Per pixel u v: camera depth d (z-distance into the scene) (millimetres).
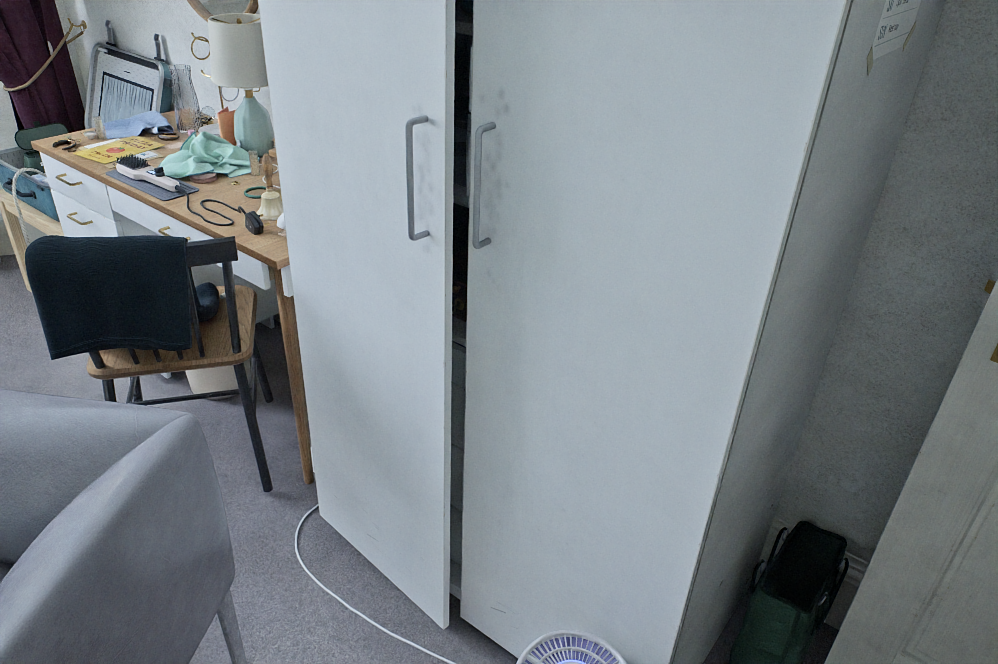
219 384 2421
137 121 2456
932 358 1436
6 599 963
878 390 1528
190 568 1290
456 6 1286
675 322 1054
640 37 918
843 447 1629
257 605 1796
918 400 1486
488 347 1321
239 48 2055
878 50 942
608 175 1026
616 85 964
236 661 1588
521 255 1185
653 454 1179
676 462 1156
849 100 918
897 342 1466
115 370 1828
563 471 1329
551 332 1211
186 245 1650
